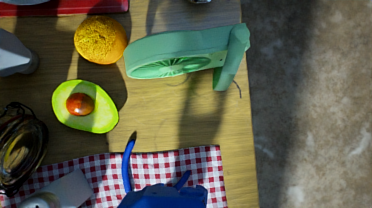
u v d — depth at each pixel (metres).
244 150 0.349
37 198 0.246
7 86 0.345
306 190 1.096
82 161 0.342
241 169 0.348
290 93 1.113
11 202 0.338
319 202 1.095
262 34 1.122
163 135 0.347
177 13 0.355
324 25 1.131
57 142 0.344
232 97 0.352
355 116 1.115
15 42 0.299
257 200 0.347
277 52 1.120
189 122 0.349
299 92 1.114
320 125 1.110
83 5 0.347
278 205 1.090
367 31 1.134
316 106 1.113
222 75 0.258
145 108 0.348
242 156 0.349
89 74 0.349
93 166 0.342
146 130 0.347
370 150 1.110
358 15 1.136
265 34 1.123
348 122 1.114
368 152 1.110
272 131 1.104
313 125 1.109
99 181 0.342
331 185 1.099
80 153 0.344
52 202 0.255
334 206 1.096
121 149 0.345
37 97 0.346
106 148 0.345
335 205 1.096
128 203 0.165
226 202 0.344
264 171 1.096
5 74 0.304
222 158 0.348
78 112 0.301
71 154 0.343
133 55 0.252
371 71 1.126
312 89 1.116
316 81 1.118
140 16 0.354
